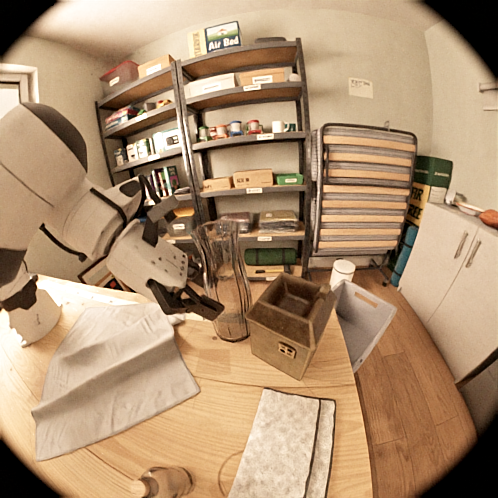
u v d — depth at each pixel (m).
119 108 1.124
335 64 0.794
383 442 0.369
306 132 0.875
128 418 0.160
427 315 0.765
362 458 0.095
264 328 0.192
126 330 0.302
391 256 1.391
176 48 0.862
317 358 0.235
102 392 0.188
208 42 0.699
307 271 1.460
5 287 0.198
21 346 0.220
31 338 0.243
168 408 0.182
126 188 0.196
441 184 0.798
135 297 0.414
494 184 0.400
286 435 0.140
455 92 0.448
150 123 1.161
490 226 0.382
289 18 0.651
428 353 0.642
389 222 1.014
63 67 0.518
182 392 0.205
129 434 0.140
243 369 0.238
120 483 0.076
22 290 0.239
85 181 0.155
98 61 0.760
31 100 0.462
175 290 1.572
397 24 0.432
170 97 1.092
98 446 0.112
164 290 0.186
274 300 0.215
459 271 0.546
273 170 1.299
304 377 0.212
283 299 0.226
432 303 0.736
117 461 0.102
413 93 0.724
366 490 0.059
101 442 0.119
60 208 0.131
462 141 0.564
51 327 0.295
